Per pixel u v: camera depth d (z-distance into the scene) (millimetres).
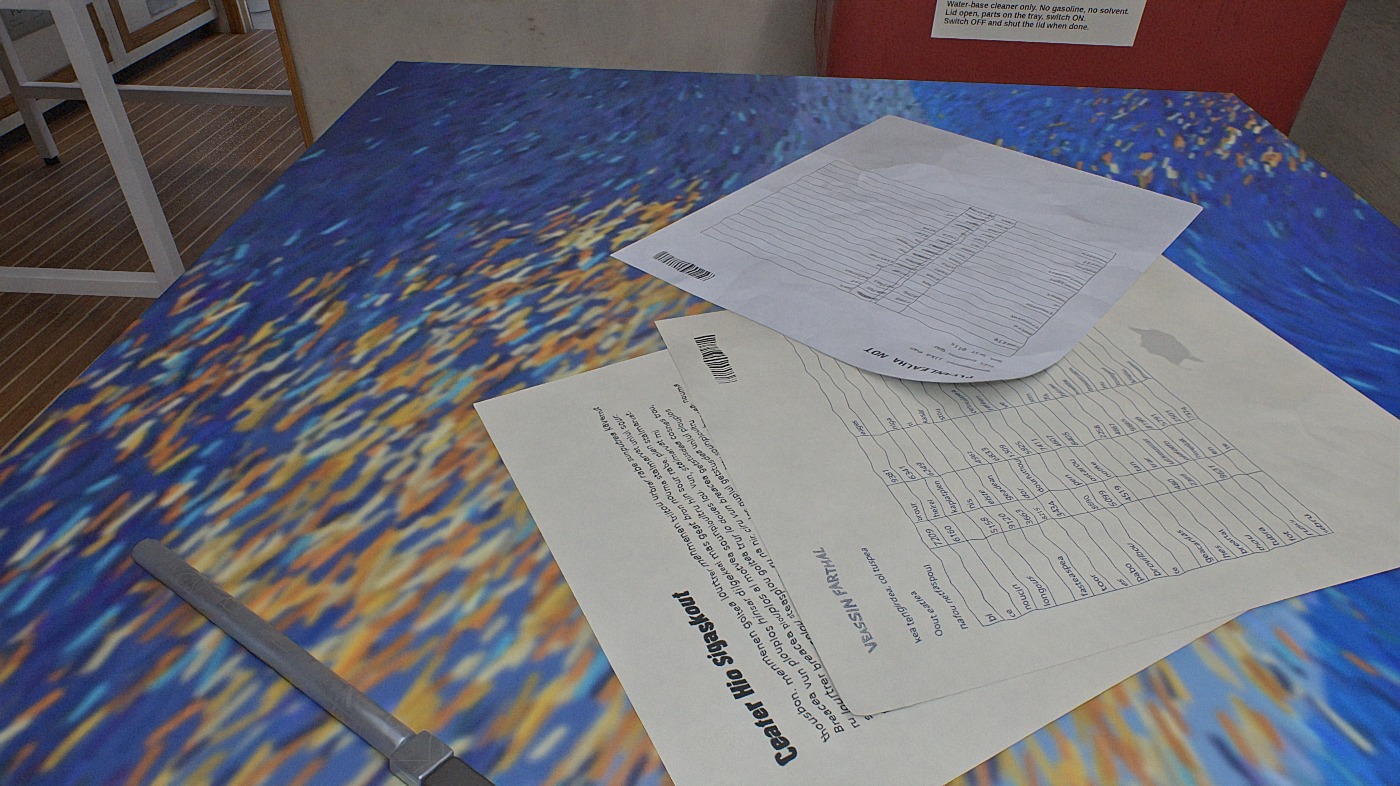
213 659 266
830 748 247
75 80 2649
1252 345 411
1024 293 441
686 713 255
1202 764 247
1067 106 658
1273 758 248
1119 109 656
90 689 257
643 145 583
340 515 314
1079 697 261
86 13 1282
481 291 435
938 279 450
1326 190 551
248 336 400
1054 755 248
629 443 347
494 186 529
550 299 431
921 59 915
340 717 246
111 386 370
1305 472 342
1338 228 510
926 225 500
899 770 243
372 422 355
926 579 295
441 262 456
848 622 281
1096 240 490
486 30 1362
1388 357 407
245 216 492
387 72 685
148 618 278
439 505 319
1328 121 1152
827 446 348
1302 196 543
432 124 603
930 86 686
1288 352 407
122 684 259
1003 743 249
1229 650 277
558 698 259
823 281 447
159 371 378
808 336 407
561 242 476
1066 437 355
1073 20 880
